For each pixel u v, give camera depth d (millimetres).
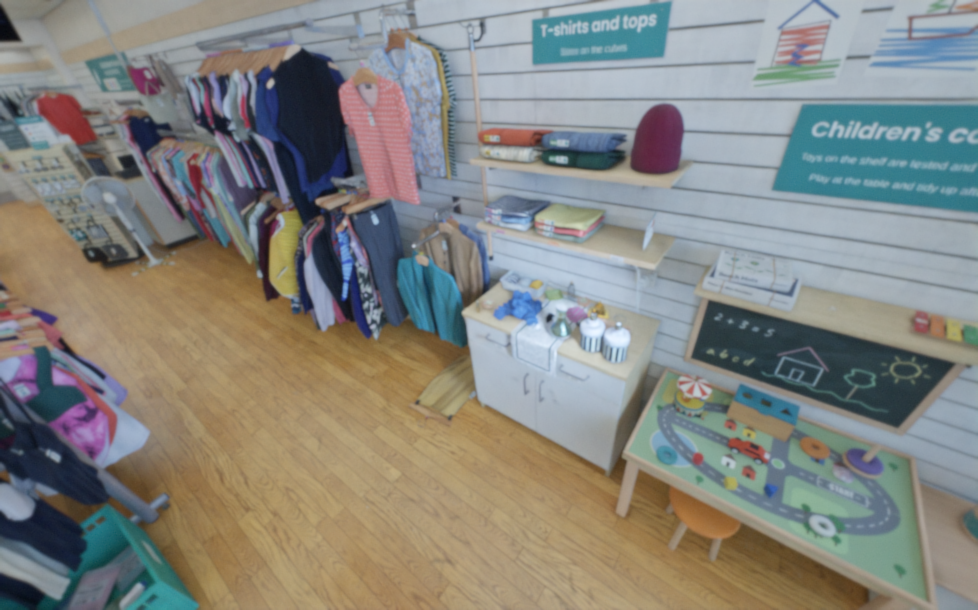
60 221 4307
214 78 2163
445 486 1991
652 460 1488
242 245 3585
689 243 1509
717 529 1460
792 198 1236
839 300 1253
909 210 1087
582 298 1903
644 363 1791
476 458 2111
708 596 1519
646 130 1208
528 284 2029
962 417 1260
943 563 1204
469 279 2261
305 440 2307
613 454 1867
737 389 1597
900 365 1282
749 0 1066
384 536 1810
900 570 1135
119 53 4203
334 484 2052
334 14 2020
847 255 1225
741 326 1543
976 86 910
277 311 3540
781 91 1121
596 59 1368
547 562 1664
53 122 5742
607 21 1289
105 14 3935
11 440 1572
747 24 1093
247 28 2549
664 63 1258
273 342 3149
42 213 6980
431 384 2588
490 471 2040
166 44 3400
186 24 2985
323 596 1628
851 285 1259
